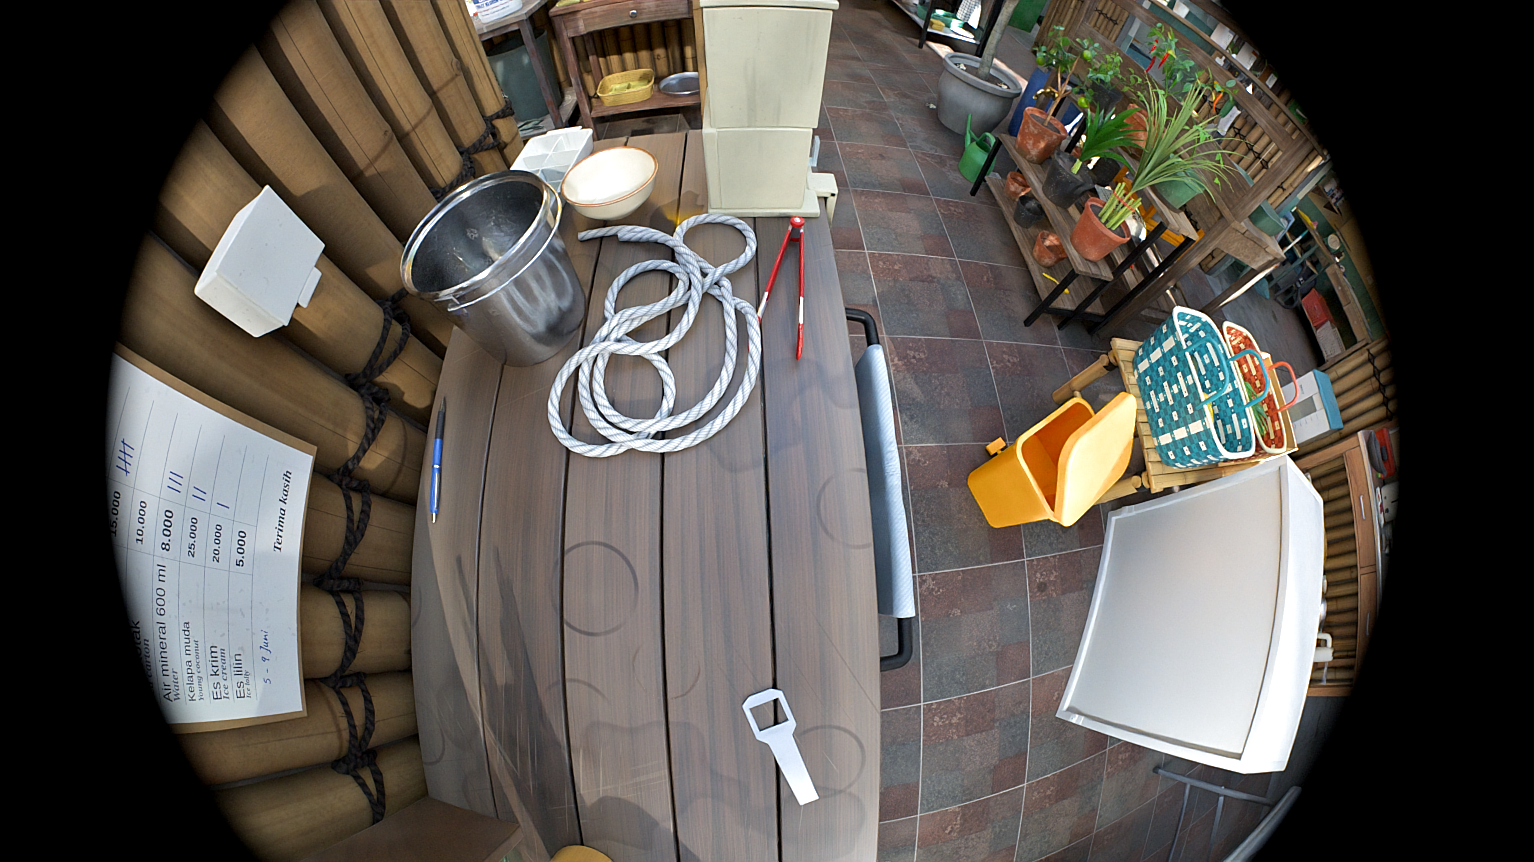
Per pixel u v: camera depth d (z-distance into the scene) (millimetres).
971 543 1196
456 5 270
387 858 150
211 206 95
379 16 168
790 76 299
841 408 403
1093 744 966
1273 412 698
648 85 1487
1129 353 963
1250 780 727
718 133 361
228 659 112
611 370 415
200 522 113
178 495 96
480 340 354
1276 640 377
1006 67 2338
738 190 439
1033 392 1353
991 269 1520
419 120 307
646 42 1455
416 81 274
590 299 442
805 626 345
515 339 362
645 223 477
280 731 144
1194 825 730
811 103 329
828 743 313
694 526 370
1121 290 1543
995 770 972
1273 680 341
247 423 160
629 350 395
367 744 231
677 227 448
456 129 396
